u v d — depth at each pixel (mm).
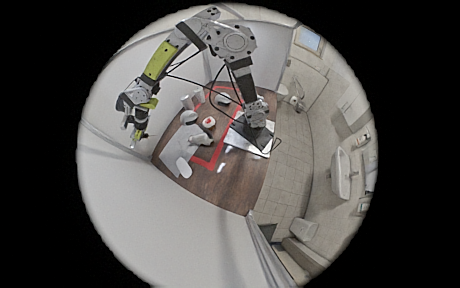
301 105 1276
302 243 448
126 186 90
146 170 254
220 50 75
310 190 938
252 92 173
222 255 70
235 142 389
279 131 1346
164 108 399
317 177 882
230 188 337
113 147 140
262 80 506
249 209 297
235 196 324
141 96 102
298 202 914
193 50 277
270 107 476
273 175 1113
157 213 101
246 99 194
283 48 170
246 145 381
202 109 505
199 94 448
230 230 160
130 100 91
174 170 379
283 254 429
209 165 376
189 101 431
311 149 1176
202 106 516
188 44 65
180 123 481
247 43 58
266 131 387
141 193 117
